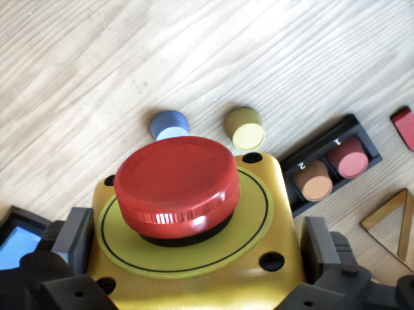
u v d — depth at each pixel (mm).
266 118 531
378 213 611
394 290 187
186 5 466
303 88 522
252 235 215
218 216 211
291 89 521
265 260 207
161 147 231
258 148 546
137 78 491
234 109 521
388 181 593
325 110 538
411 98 547
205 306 204
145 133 518
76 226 211
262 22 485
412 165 588
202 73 499
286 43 498
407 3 497
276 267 203
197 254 212
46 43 462
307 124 542
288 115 534
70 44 466
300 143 551
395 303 180
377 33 507
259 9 478
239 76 506
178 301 203
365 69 523
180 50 485
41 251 191
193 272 205
